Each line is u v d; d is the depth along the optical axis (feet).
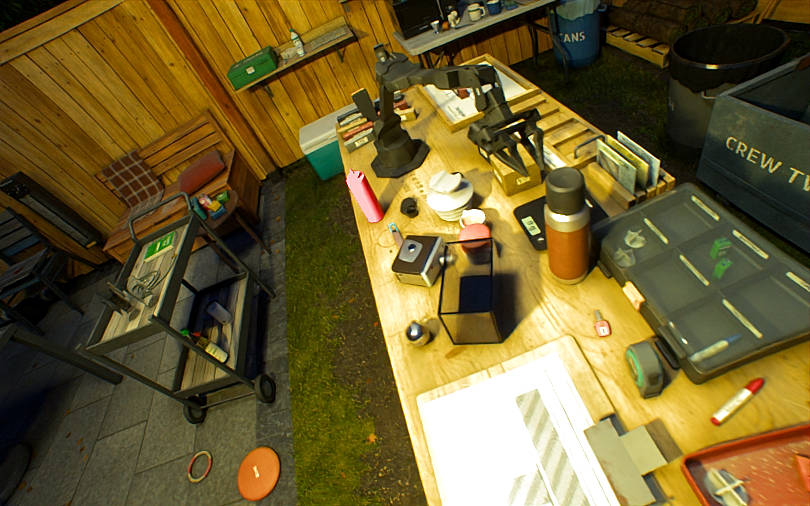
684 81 5.509
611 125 7.689
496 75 2.334
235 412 6.019
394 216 3.709
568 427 1.956
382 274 3.253
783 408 1.678
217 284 7.080
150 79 8.476
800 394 1.692
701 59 6.063
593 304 2.419
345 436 5.153
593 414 1.957
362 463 4.818
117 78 8.243
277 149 10.653
